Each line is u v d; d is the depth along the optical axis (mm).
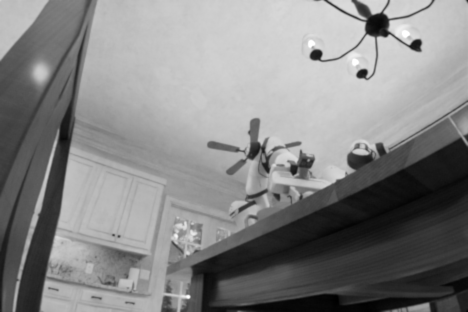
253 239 419
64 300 1922
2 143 101
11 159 101
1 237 101
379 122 3231
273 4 2112
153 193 3263
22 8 2045
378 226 325
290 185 683
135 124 3383
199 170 4230
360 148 972
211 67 2653
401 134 3142
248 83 2808
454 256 228
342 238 366
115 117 3280
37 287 332
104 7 2126
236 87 2856
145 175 3333
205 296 605
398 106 2994
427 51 2358
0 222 97
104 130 3476
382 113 3104
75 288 2024
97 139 3492
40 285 336
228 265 571
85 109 3163
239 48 2469
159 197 3285
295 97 2952
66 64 154
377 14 953
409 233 286
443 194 266
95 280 2611
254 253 486
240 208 1178
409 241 282
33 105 119
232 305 538
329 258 372
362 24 2205
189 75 2739
